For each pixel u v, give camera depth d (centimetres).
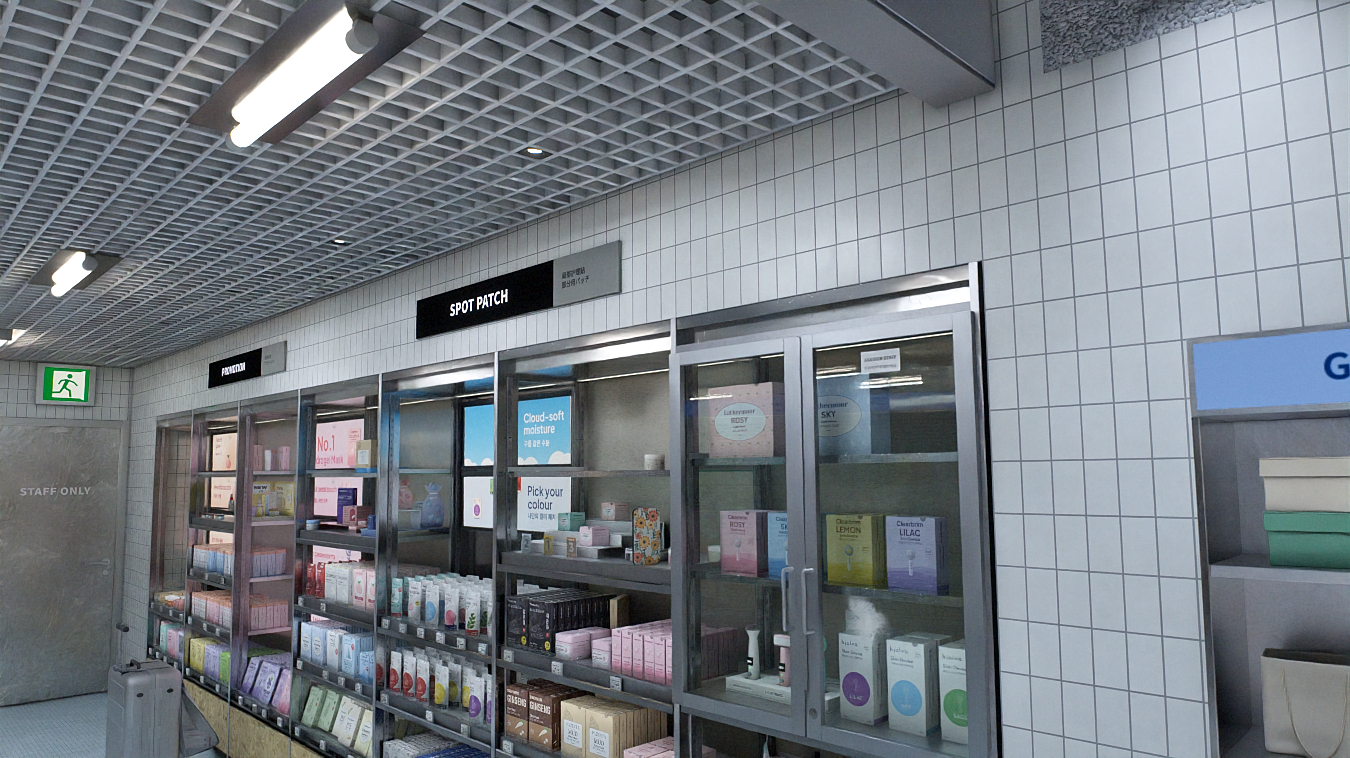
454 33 172.7
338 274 374.2
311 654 411.7
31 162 236.0
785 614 202.4
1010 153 175.9
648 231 253.2
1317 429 134.4
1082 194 165.0
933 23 160.7
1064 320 166.1
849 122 204.8
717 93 204.1
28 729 552.0
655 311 248.9
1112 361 159.3
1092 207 163.5
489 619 307.0
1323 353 116.9
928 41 159.4
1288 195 140.9
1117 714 154.7
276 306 443.3
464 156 240.2
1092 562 159.6
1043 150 171.0
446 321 330.1
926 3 159.3
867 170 200.4
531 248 295.3
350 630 413.2
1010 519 171.2
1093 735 157.3
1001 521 172.5
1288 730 123.3
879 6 147.3
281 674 458.0
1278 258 141.4
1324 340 116.9
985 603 173.0
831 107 205.4
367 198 269.1
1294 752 122.7
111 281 377.3
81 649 641.1
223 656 499.9
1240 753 124.6
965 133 183.3
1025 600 168.0
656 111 205.7
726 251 230.6
